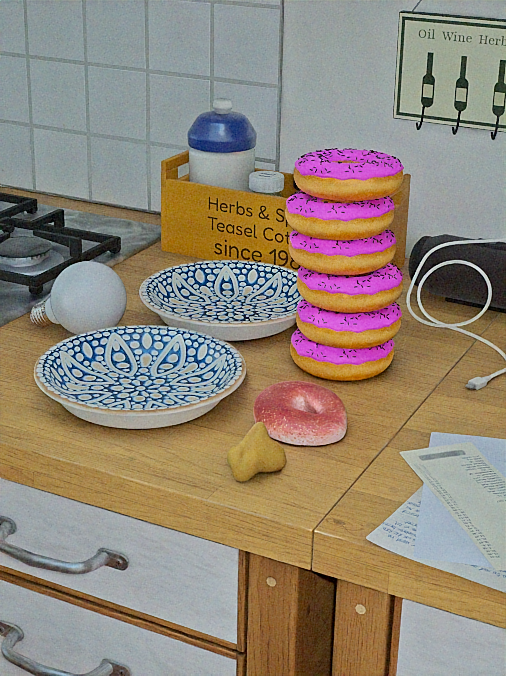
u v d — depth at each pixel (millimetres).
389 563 914
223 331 1255
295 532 945
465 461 1039
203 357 1193
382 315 1164
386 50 1454
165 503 996
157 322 1318
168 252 1533
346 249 1130
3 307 1335
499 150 1433
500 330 1317
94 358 1195
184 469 1020
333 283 1144
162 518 1004
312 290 1155
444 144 1462
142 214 1679
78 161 1709
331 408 1085
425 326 1323
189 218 1501
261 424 1020
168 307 1335
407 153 1488
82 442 1061
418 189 1498
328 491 991
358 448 1061
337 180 1104
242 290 1393
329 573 944
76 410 1083
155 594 1059
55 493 1051
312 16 1482
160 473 1013
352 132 1511
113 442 1062
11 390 1154
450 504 971
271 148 1562
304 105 1528
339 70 1490
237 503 971
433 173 1481
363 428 1096
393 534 931
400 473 1021
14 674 1185
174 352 1209
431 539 926
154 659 1088
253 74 1537
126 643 1097
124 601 1080
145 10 1577
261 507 966
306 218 1123
